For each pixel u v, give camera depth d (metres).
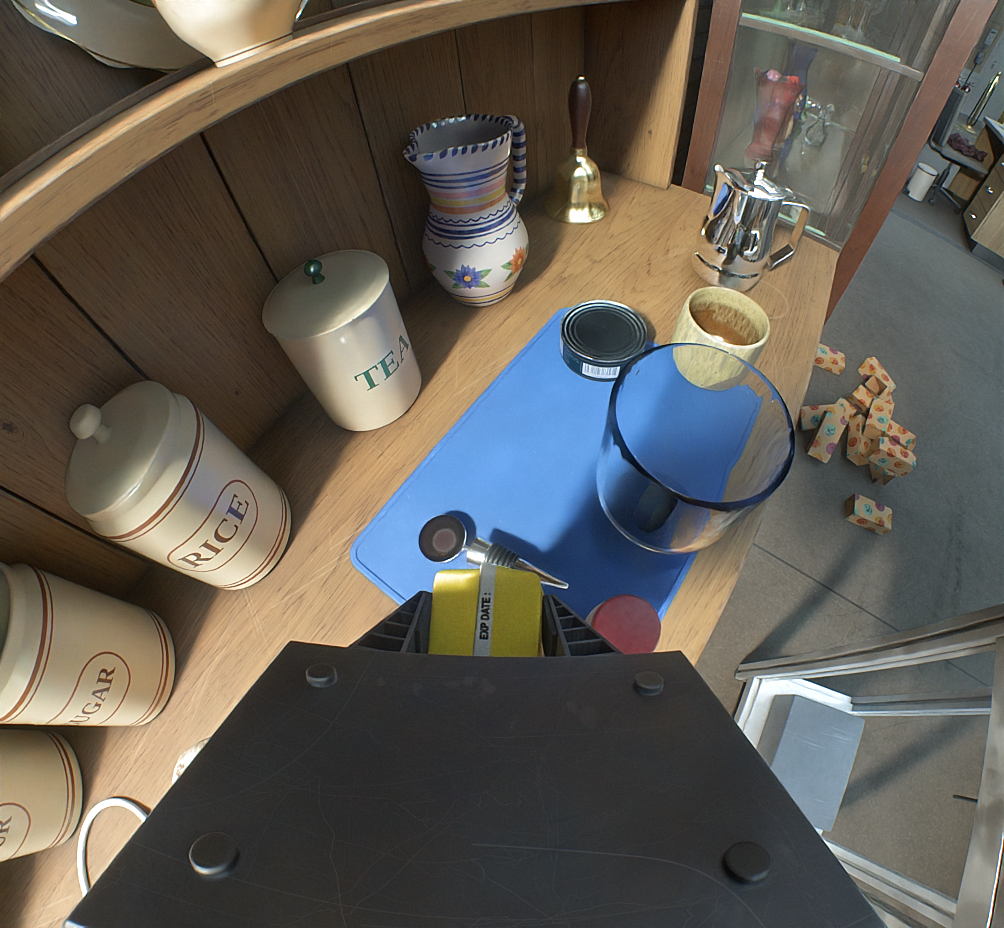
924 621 0.982
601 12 0.419
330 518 0.361
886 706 0.678
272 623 0.316
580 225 0.553
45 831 0.183
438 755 0.058
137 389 0.232
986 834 0.192
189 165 0.221
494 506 0.355
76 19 0.104
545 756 0.059
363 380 0.344
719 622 1.086
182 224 0.241
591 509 0.348
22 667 0.158
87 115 0.148
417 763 0.056
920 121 0.337
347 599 0.325
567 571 0.324
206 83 0.114
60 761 0.225
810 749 0.691
